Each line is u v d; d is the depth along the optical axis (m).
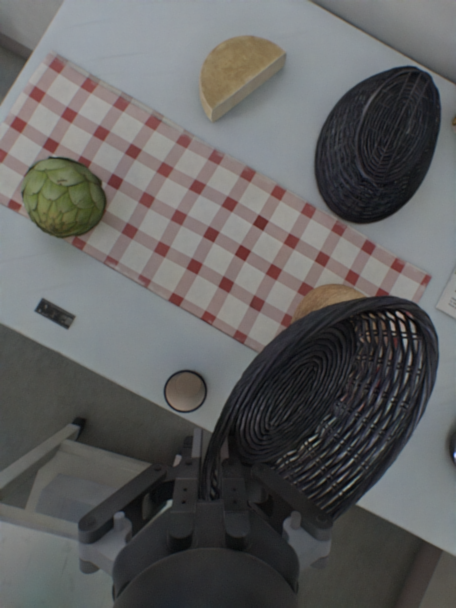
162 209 0.479
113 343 0.468
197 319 0.477
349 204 0.501
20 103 0.472
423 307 0.501
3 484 0.698
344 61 0.512
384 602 1.198
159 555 0.155
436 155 0.515
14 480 0.731
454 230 0.510
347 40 0.514
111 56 0.488
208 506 0.184
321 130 0.497
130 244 0.473
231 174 0.487
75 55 0.484
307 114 0.504
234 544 0.157
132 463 0.964
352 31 0.515
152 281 0.473
